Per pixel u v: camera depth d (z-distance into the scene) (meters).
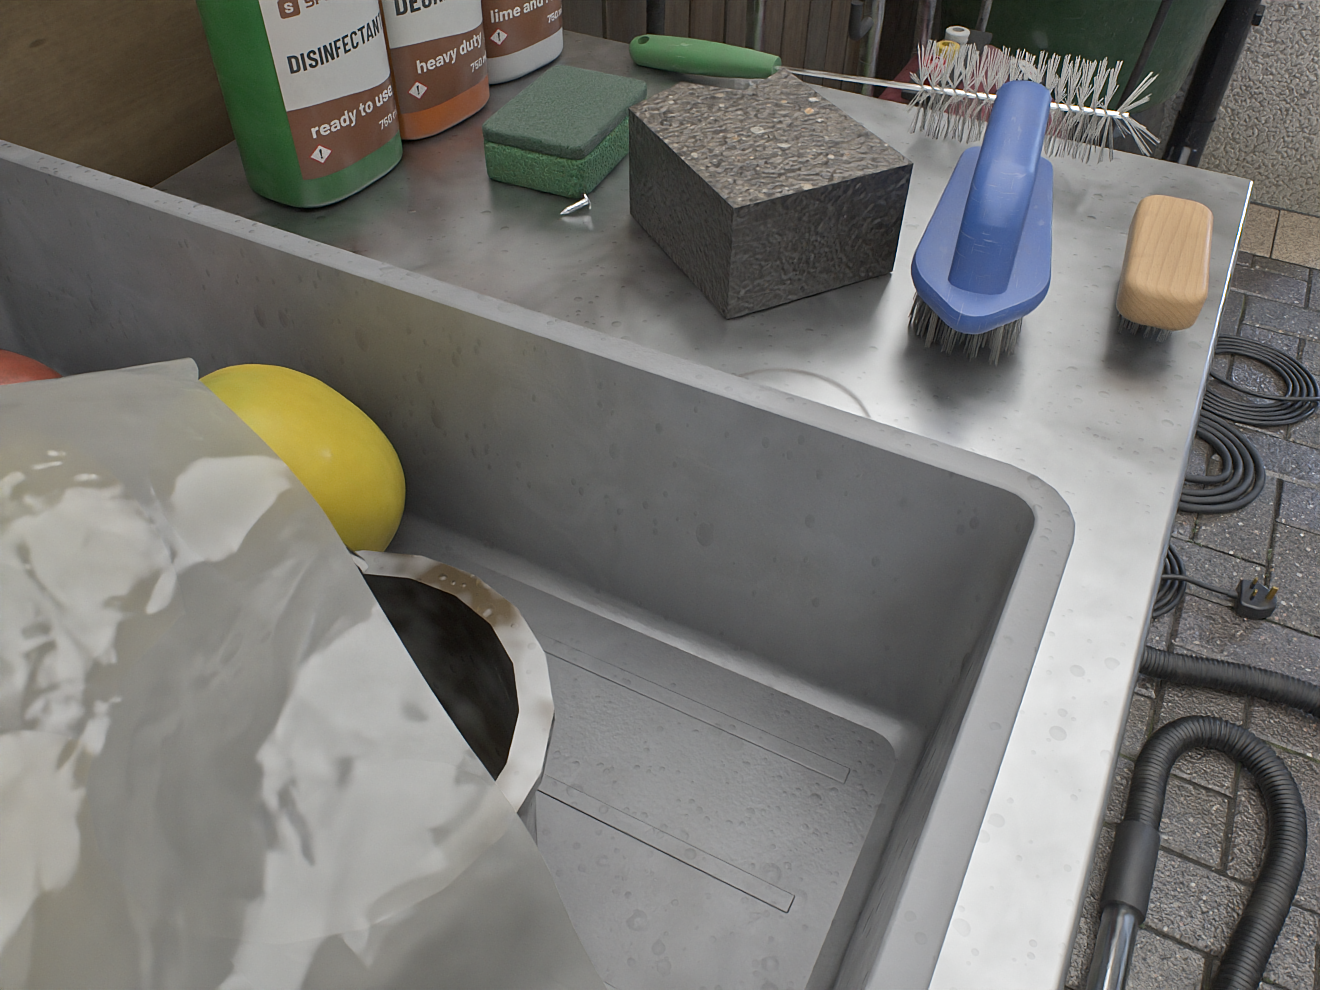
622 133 0.615
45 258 0.425
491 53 0.682
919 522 0.296
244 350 0.398
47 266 0.428
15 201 0.412
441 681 0.300
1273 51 2.005
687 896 0.306
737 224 0.478
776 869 0.312
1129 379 0.484
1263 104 2.068
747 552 0.335
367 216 0.581
